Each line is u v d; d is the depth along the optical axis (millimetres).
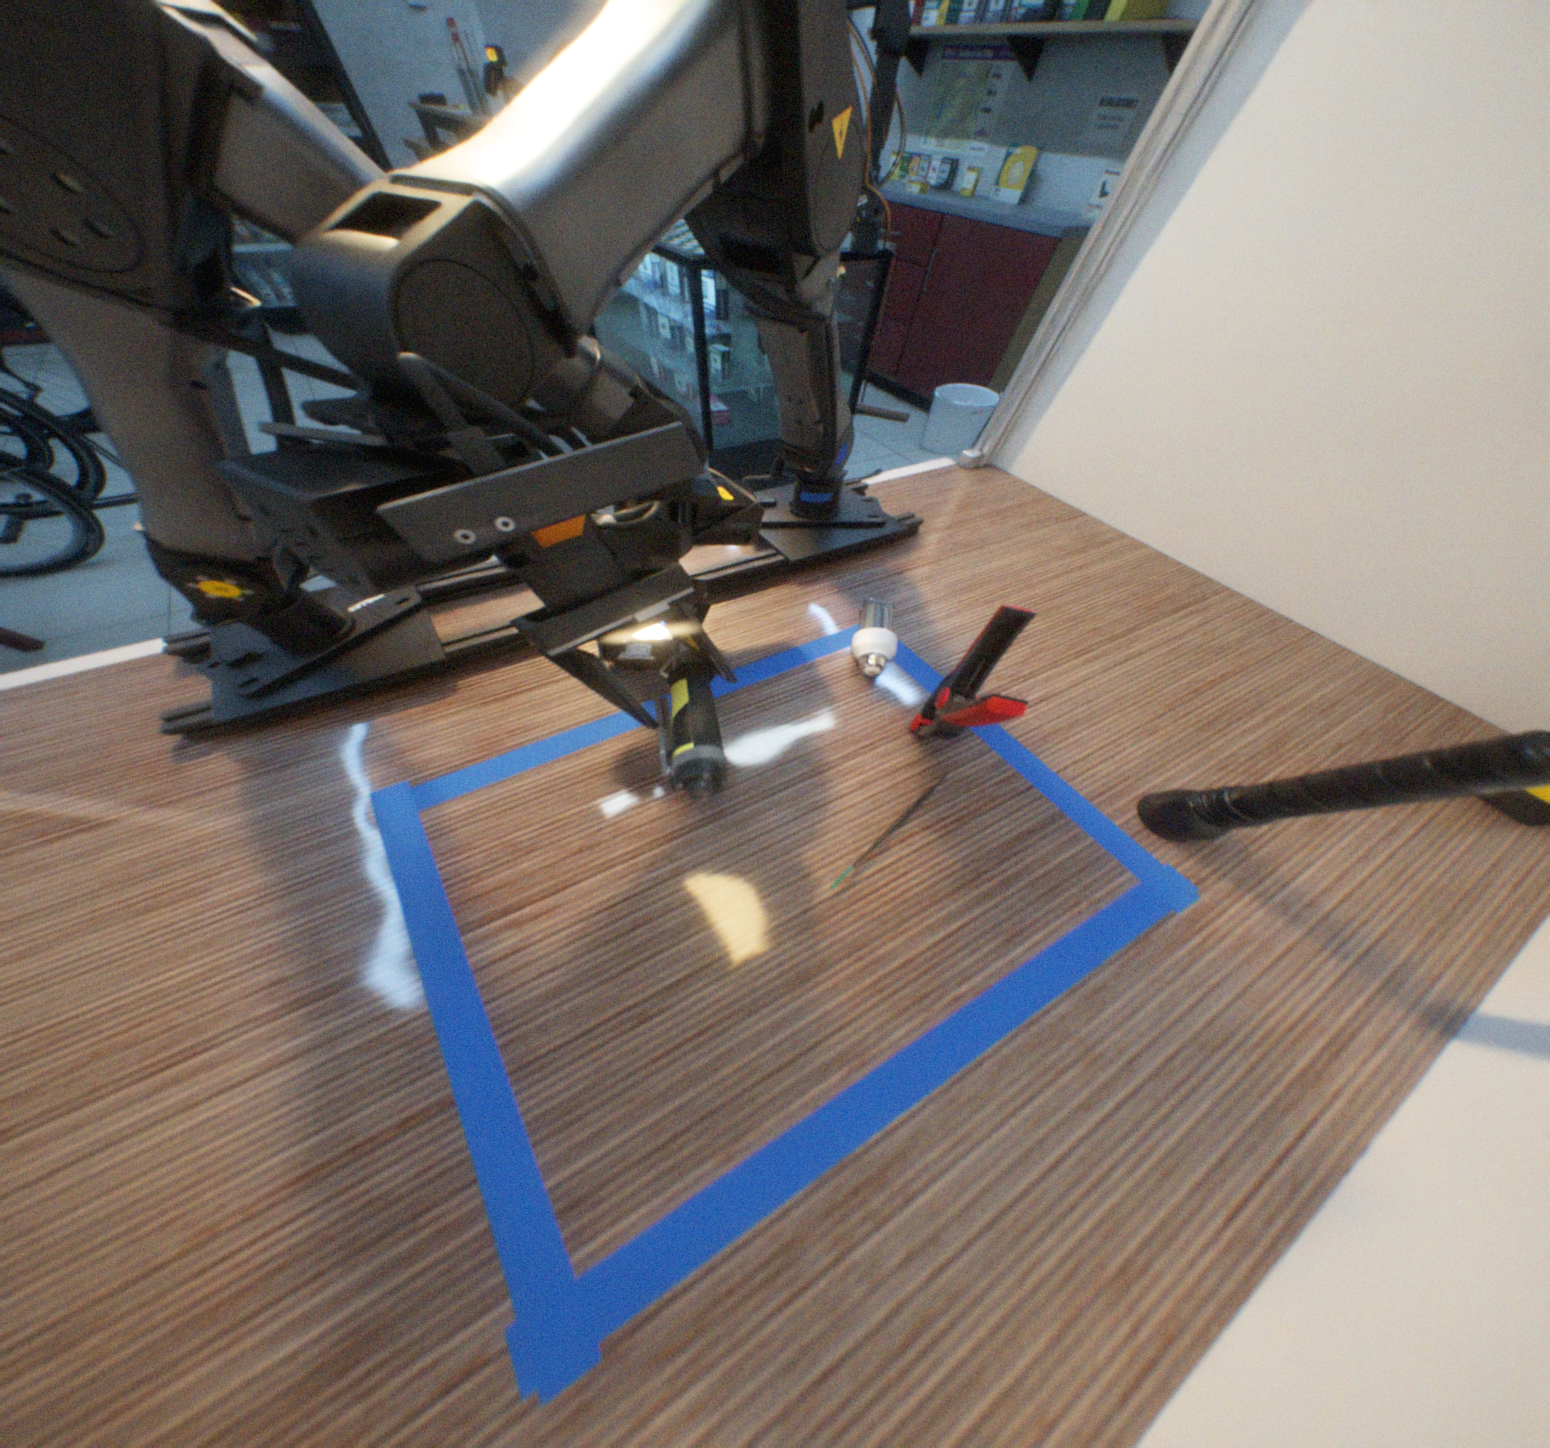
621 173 173
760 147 206
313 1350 222
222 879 345
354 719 434
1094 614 572
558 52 1338
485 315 169
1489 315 376
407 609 468
